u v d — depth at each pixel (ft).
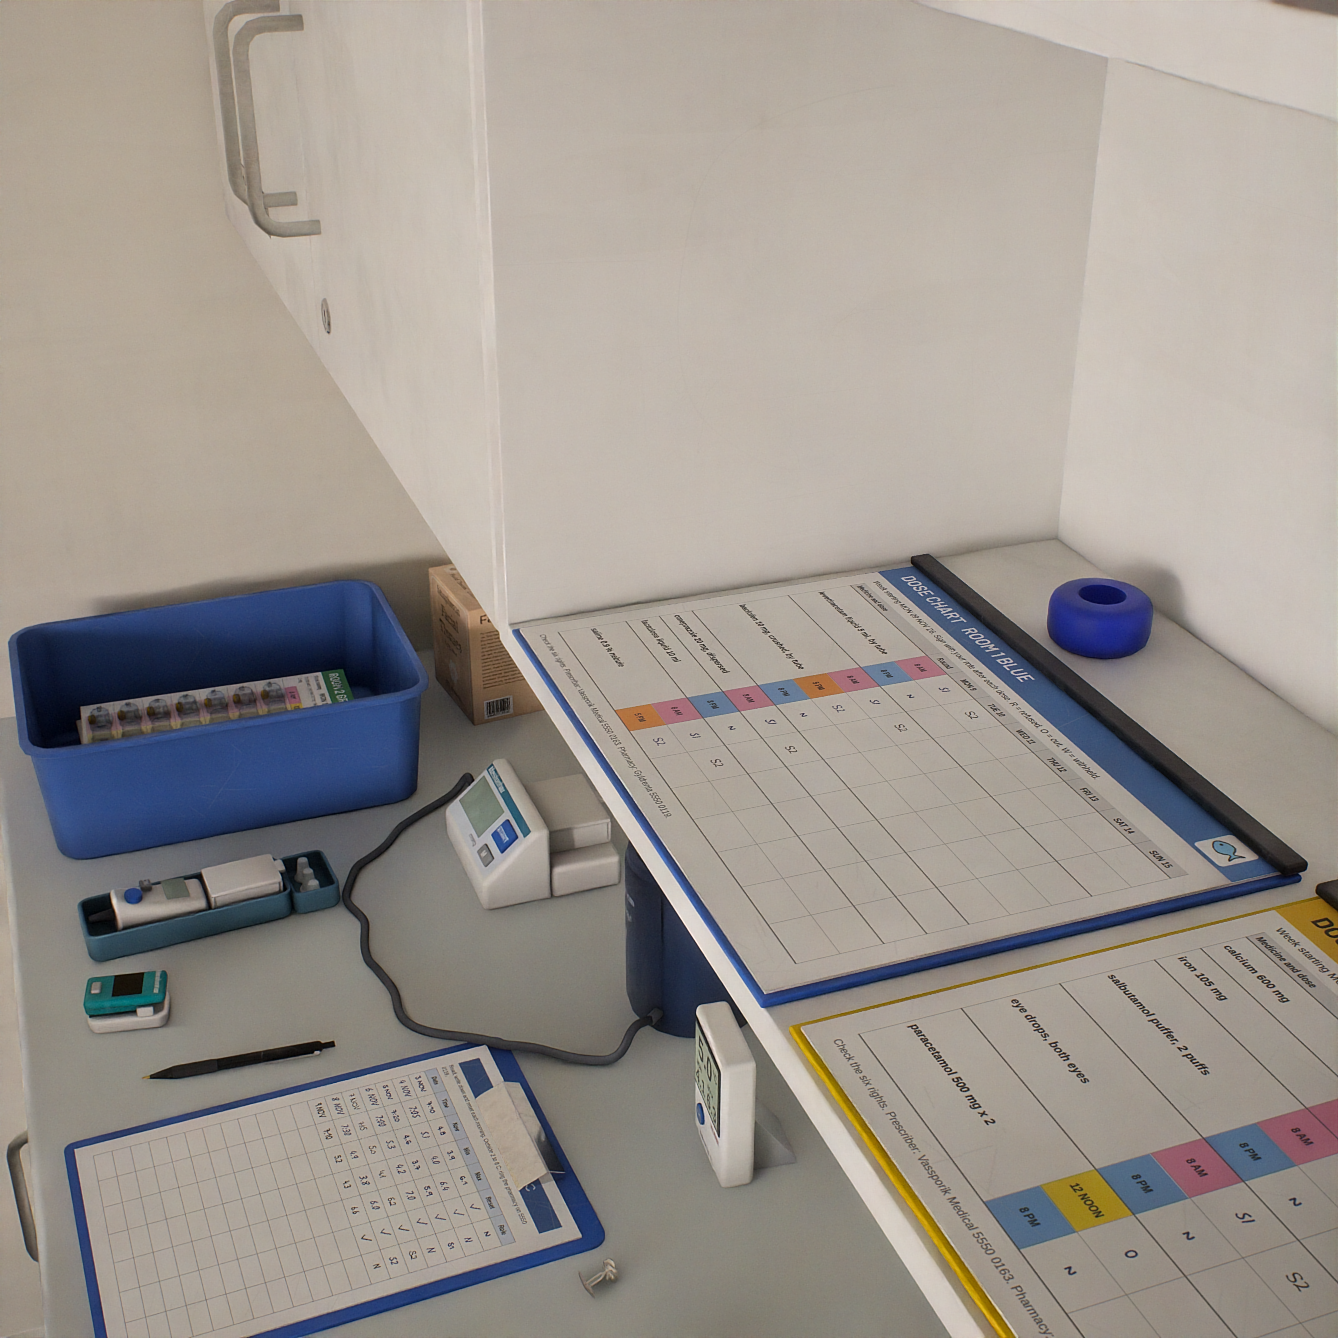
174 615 5.824
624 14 2.542
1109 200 2.891
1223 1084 1.896
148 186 5.432
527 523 2.830
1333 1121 1.846
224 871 4.979
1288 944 2.114
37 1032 4.546
